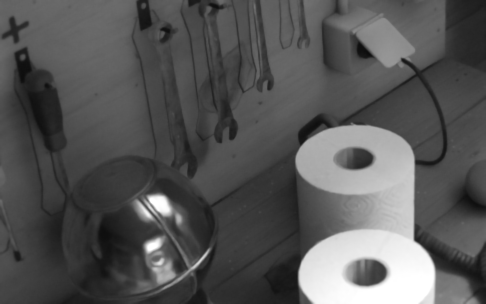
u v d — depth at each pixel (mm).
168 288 1202
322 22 1584
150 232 1182
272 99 1569
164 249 1187
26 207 1311
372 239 1113
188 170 1436
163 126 1430
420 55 1802
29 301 1373
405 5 1718
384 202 1192
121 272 1186
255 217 1530
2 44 1195
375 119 1711
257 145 1584
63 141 1250
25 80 1208
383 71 1742
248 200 1564
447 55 1986
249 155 1579
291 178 1600
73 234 1208
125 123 1378
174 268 1197
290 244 1475
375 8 1664
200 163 1510
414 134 1668
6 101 1229
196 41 1414
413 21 1750
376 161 1226
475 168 1481
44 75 1203
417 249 1094
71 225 1212
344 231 1211
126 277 1187
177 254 1195
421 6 1751
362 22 1564
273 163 1627
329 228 1218
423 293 1039
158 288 1197
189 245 1205
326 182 1201
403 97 1758
